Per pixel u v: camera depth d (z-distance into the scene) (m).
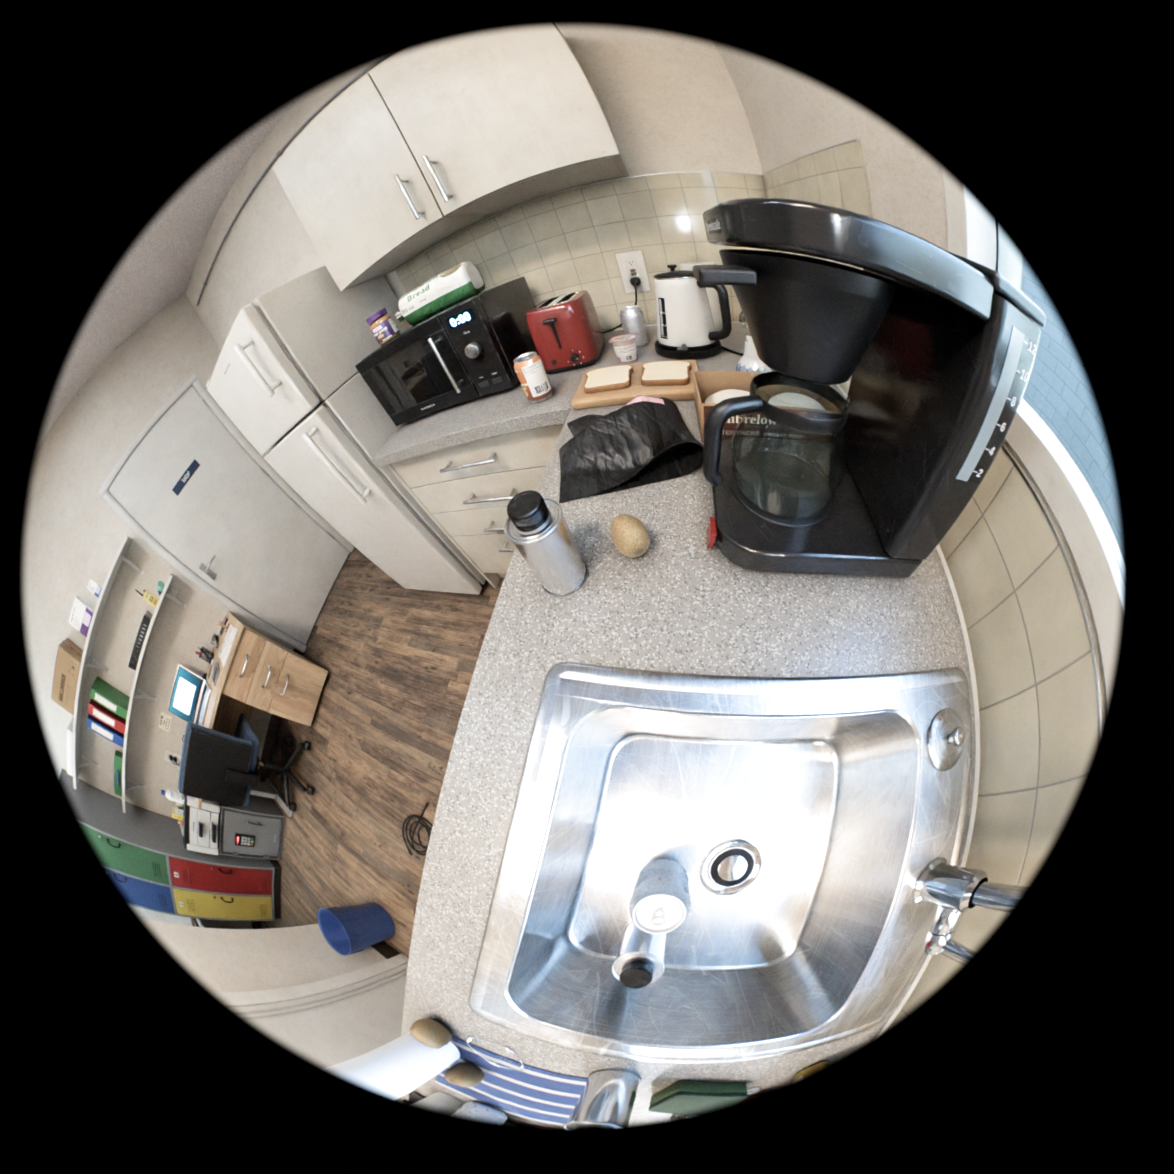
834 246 0.057
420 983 0.116
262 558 1.519
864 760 0.229
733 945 0.180
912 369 0.119
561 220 0.554
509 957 0.147
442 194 0.310
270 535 1.572
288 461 0.855
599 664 0.308
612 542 0.385
